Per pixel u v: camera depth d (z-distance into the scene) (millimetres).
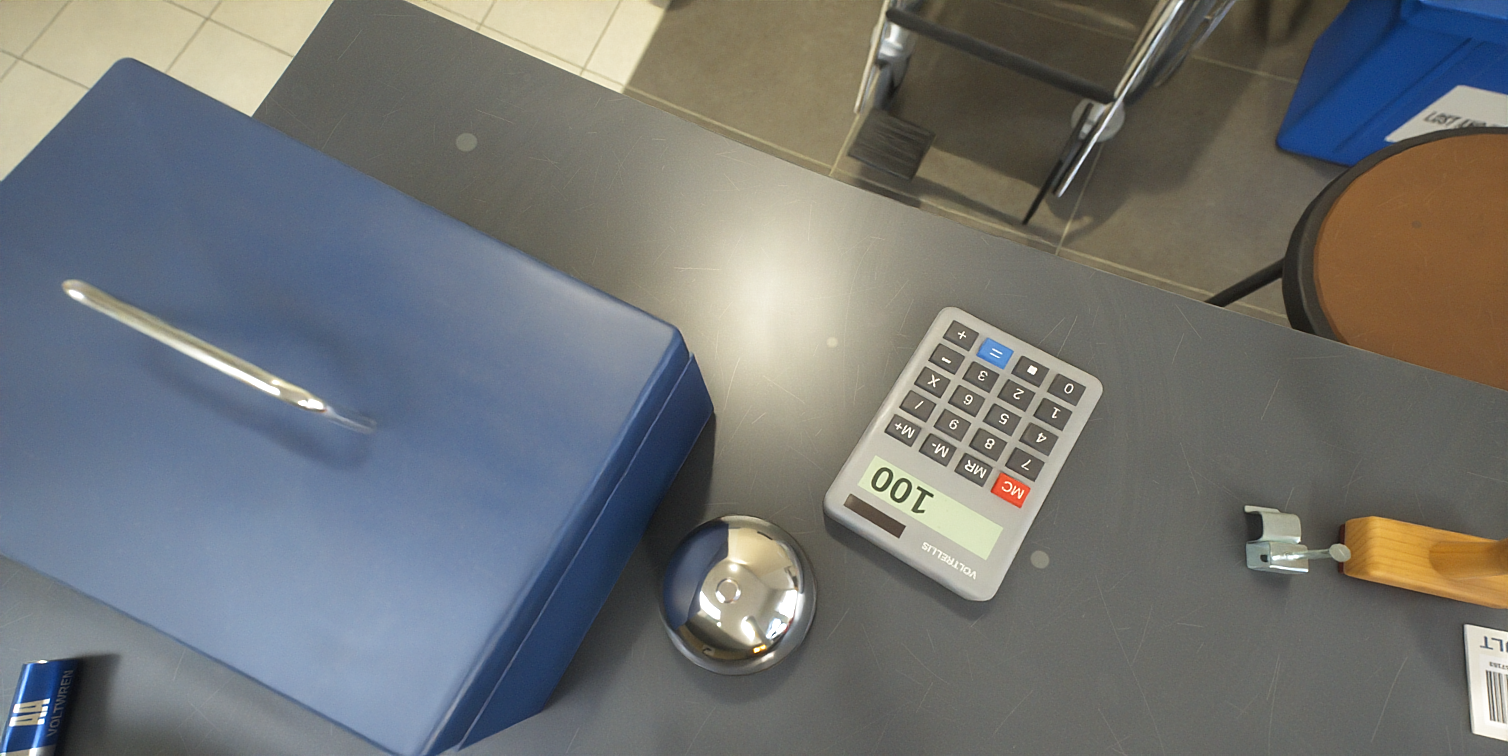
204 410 216
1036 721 274
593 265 332
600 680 281
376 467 210
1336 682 276
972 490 281
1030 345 305
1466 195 608
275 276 228
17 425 216
